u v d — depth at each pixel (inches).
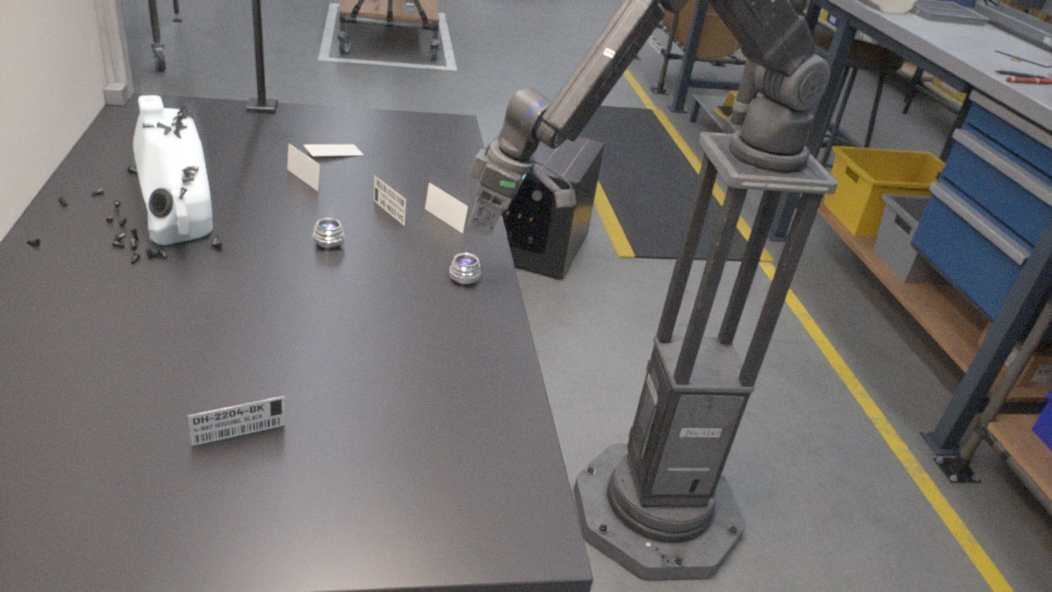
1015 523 79.79
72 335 42.51
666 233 121.06
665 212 126.89
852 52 122.04
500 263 54.05
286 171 61.28
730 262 116.86
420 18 170.21
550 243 104.21
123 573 31.28
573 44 199.51
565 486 38.00
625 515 70.60
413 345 45.47
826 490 80.30
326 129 68.69
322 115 71.09
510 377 44.20
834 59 109.44
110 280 46.96
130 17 174.03
